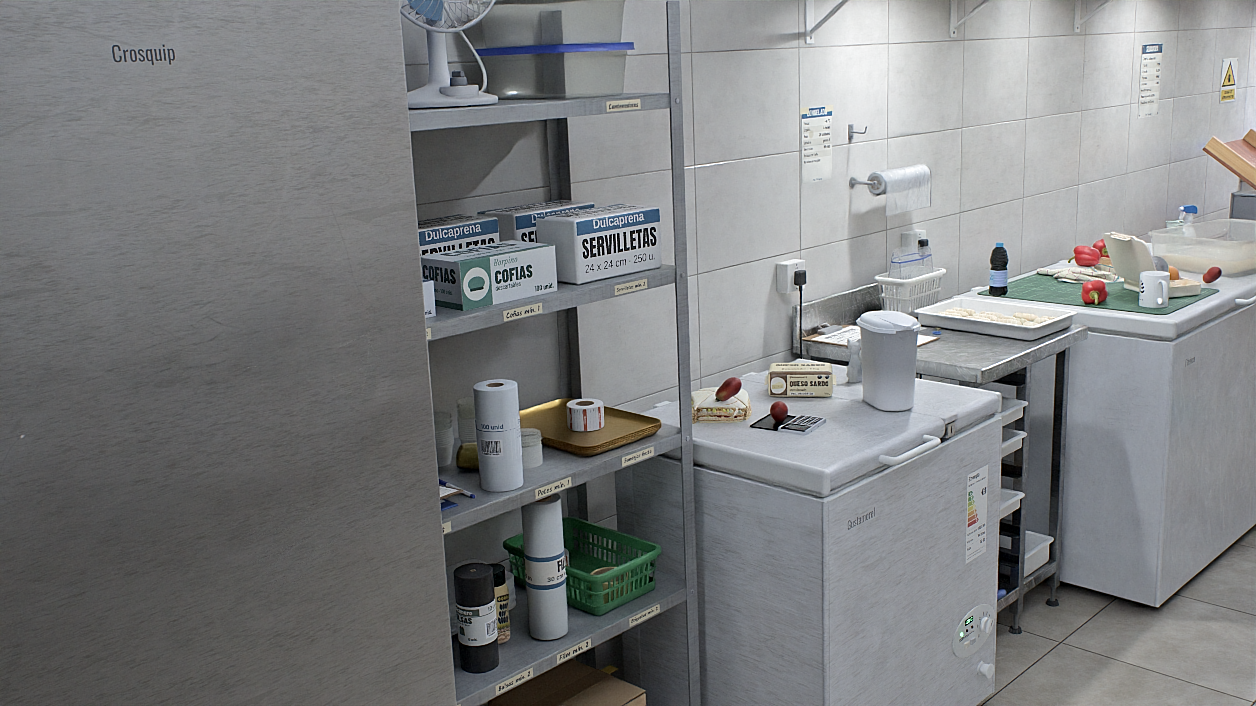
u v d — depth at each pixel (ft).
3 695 4.377
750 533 8.868
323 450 5.195
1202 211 18.965
